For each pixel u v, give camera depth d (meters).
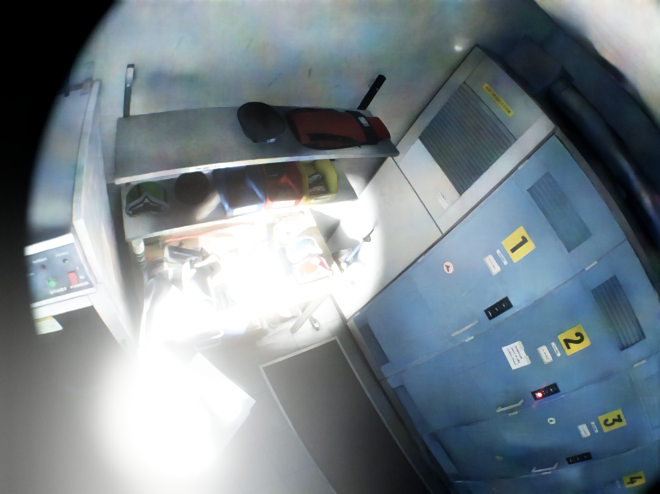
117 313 0.692
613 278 1.085
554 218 1.246
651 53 0.405
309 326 2.430
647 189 1.115
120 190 0.979
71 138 0.448
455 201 1.615
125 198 0.914
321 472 1.800
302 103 1.225
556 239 1.250
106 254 0.703
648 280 0.965
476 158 1.477
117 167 0.636
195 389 0.857
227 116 0.948
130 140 0.695
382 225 2.022
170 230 0.977
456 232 1.617
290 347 2.254
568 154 1.142
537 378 1.395
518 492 1.523
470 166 1.505
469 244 1.575
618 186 1.252
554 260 1.271
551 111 1.288
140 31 0.552
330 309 2.609
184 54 0.729
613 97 1.333
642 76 0.647
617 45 0.621
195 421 0.746
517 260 1.400
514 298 1.441
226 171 1.230
